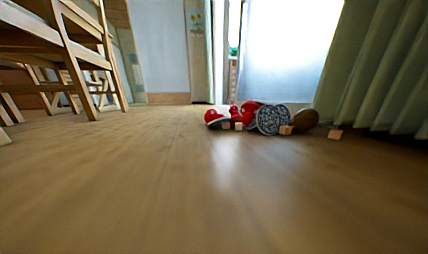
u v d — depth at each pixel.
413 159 0.214
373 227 0.102
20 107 1.953
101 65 0.832
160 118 0.719
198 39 2.246
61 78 0.905
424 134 0.214
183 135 0.372
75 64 0.560
